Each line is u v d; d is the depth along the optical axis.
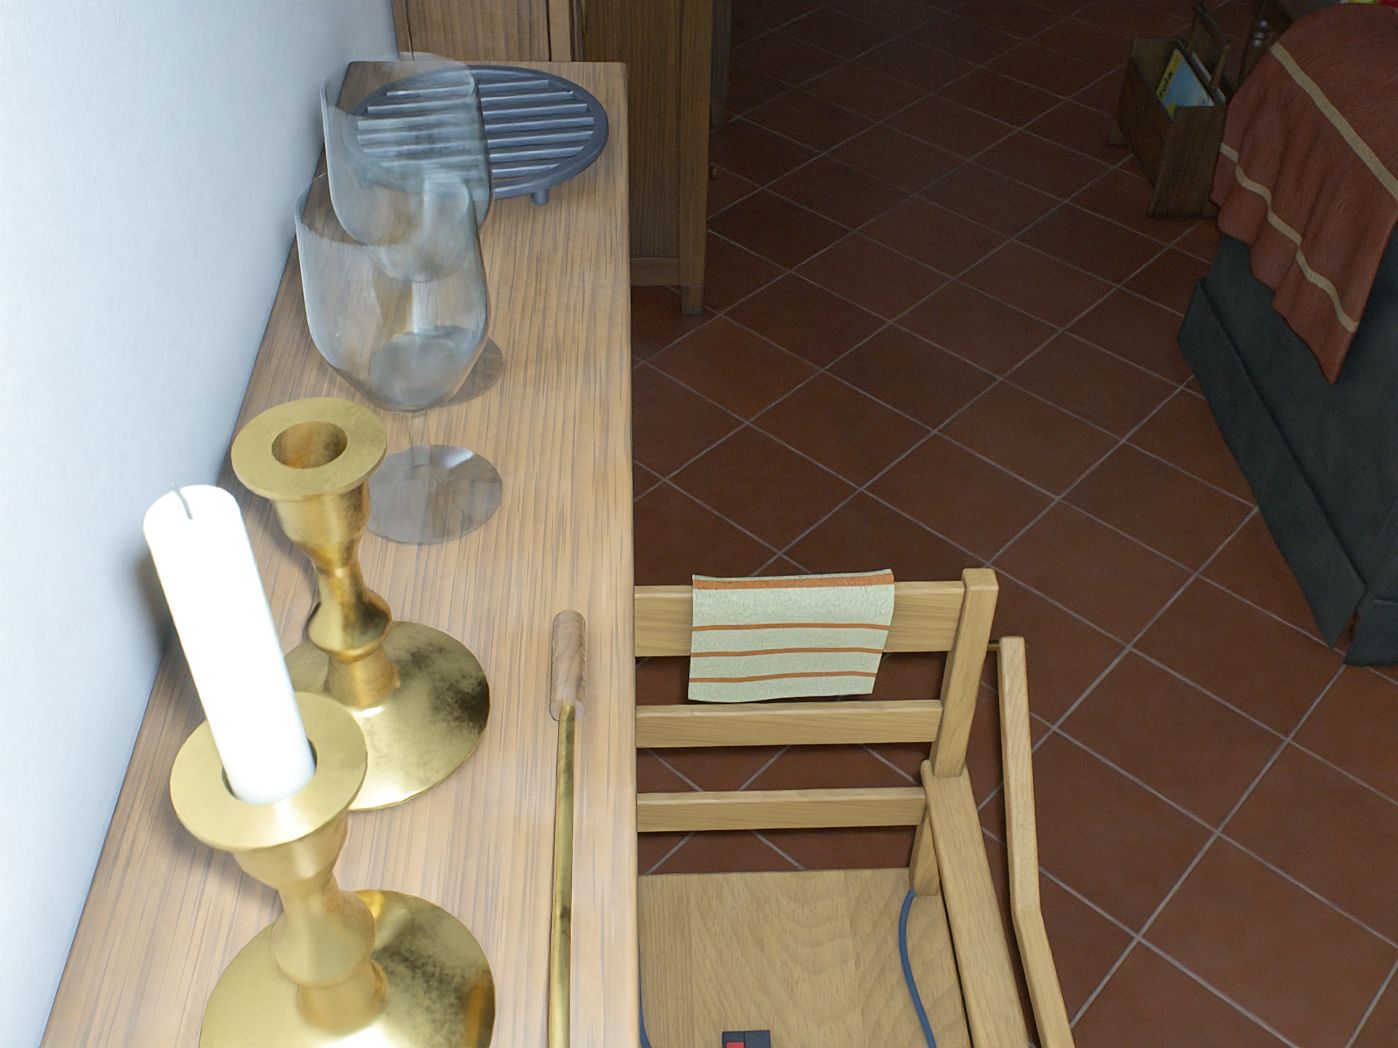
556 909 0.430
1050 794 2.211
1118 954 2.009
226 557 0.288
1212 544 2.643
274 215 0.739
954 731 1.281
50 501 0.450
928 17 4.363
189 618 0.296
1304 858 2.136
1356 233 2.297
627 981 0.452
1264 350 2.691
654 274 3.069
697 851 2.117
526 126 0.841
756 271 3.287
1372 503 2.309
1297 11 3.364
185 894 0.471
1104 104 3.960
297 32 0.796
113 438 0.506
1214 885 2.097
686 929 1.398
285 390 0.672
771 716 1.263
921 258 3.345
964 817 1.287
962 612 1.194
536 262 0.759
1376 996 1.973
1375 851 2.148
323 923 0.386
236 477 0.625
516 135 0.827
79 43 0.479
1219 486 2.765
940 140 3.780
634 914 0.471
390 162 0.800
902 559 2.591
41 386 0.445
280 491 0.420
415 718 0.512
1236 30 4.352
